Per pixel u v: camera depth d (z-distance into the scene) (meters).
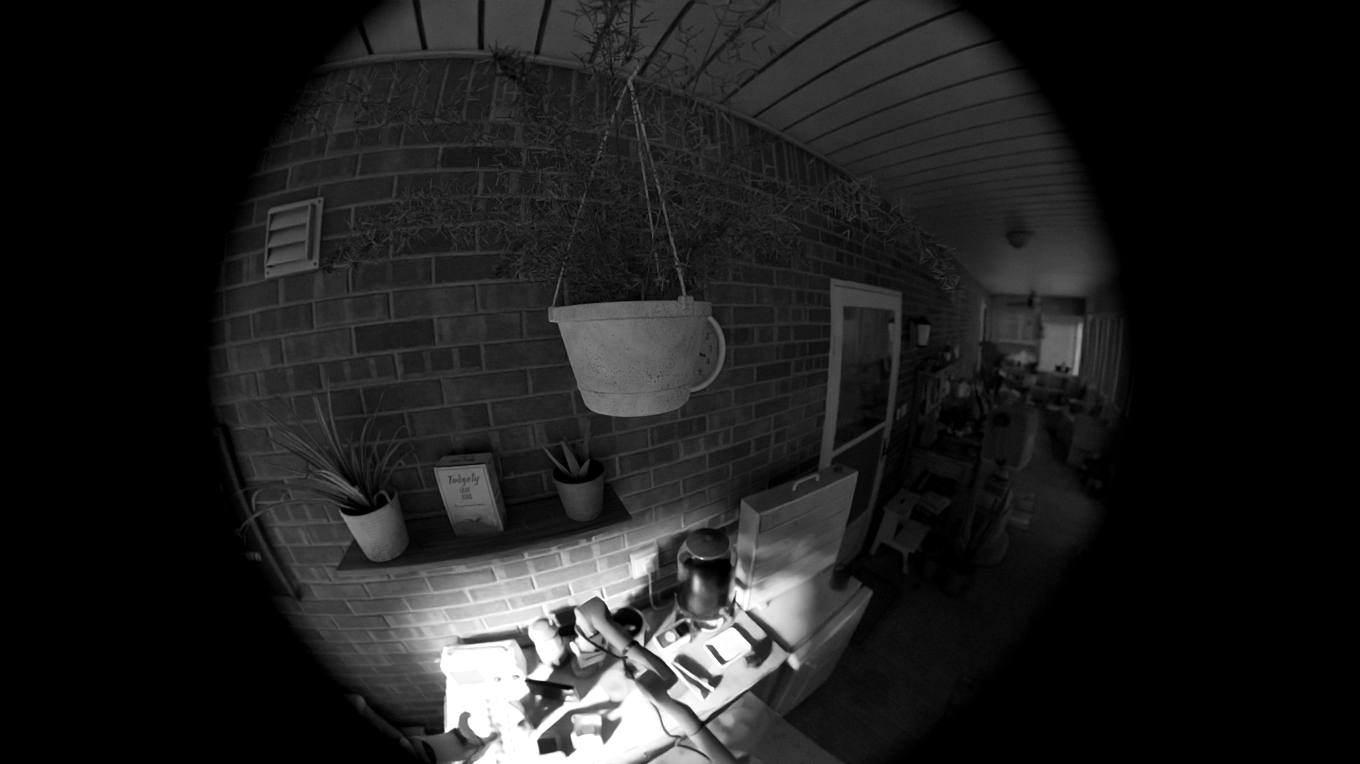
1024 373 4.629
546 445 0.722
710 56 0.592
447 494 0.522
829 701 0.895
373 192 0.435
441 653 0.582
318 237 0.379
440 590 0.592
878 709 0.757
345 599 0.438
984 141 0.642
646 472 0.873
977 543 1.211
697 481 0.973
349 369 0.465
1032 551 1.251
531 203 0.624
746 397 1.028
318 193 0.361
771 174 0.971
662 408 0.365
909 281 1.717
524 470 0.697
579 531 0.607
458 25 0.348
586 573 0.813
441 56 0.414
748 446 1.068
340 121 0.339
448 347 0.582
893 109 0.672
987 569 1.338
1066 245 1.208
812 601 0.913
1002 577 1.199
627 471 0.841
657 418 0.867
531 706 0.511
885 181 1.221
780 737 0.421
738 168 0.900
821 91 0.676
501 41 0.442
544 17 0.408
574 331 0.334
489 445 0.649
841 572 0.979
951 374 2.489
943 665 0.836
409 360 0.538
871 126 0.801
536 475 0.713
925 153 0.873
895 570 1.690
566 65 0.574
